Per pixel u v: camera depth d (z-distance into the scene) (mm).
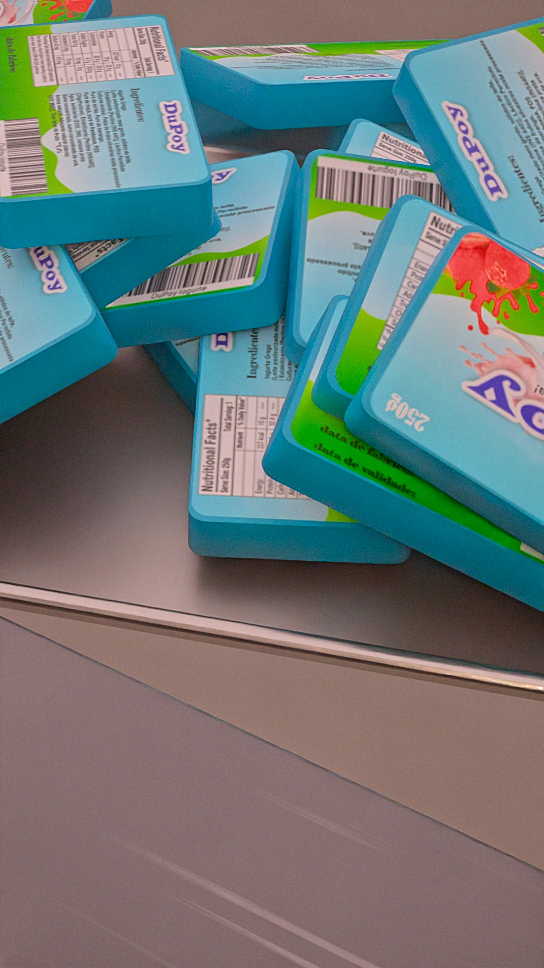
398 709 613
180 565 658
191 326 688
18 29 762
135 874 283
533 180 669
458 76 682
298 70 794
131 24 764
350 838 288
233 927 276
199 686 620
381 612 642
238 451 654
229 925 277
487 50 690
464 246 598
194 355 714
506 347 591
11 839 288
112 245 686
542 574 605
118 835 289
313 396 607
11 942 275
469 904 279
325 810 292
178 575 655
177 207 658
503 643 631
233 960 272
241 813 292
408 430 574
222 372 680
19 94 714
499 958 272
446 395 581
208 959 273
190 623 604
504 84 685
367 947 274
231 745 301
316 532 635
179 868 284
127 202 653
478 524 603
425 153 686
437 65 682
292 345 663
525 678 586
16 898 280
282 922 277
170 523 674
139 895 281
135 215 657
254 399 671
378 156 731
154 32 757
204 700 616
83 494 685
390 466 604
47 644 318
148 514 677
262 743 302
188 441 706
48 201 648
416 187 682
